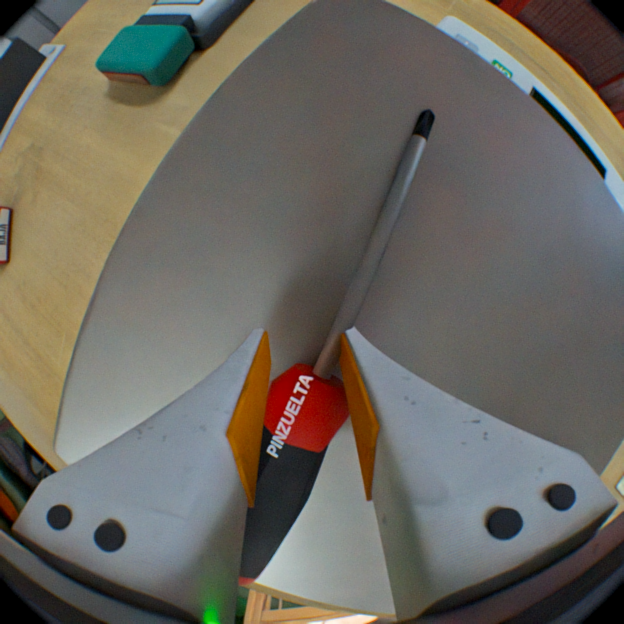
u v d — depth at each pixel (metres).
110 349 0.109
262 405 0.078
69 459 0.117
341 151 0.101
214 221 0.104
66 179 0.164
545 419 0.113
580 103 0.153
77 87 0.154
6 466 1.027
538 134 0.098
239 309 0.107
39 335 0.178
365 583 0.125
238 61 0.156
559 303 0.107
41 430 0.189
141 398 0.111
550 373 0.110
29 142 0.158
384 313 0.107
